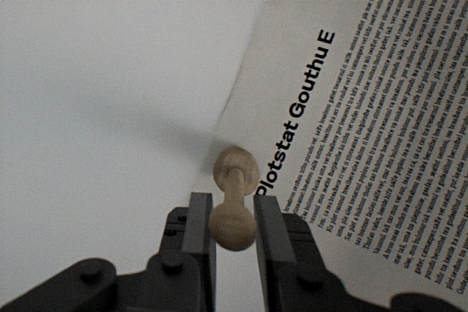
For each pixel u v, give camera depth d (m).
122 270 0.216
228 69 0.208
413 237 0.170
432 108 0.173
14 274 0.240
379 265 0.173
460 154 0.168
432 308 0.068
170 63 0.219
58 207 0.234
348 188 0.181
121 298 0.087
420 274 0.168
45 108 0.245
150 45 0.225
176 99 0.216
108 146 0.227
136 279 0.093
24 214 0.242
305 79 0.193
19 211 0.244
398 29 0.181
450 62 0.173
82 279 0.088
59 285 0.087
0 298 0.241
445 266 0.165
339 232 0.180
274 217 0.107
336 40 0.190
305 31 0.195
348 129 0.184
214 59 0.211
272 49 0.200
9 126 0.254
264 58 0.201
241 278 0.194
